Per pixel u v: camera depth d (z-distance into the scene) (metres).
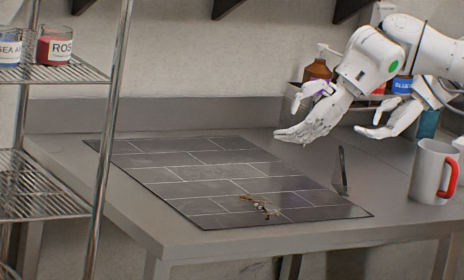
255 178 2.891
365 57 2.387
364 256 3.735
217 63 3.190
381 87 3.331
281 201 2.765
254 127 3.306
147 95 3.102
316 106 2.389
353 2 3.278
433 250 3.902
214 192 2.747
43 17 2.868
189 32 3.110
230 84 3.236
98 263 3.190
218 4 3.098
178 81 3.140
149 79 3.089
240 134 3.228
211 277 3.421
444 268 2.977
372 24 3.370
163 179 2.773
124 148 2.940
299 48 3.326
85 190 2.669
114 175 2.751
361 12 3.393
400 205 2.890
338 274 3.698
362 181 3.018
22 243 2.988
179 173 2.832
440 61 2.409
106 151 2.463
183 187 2.744
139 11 3.007
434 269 3.005
